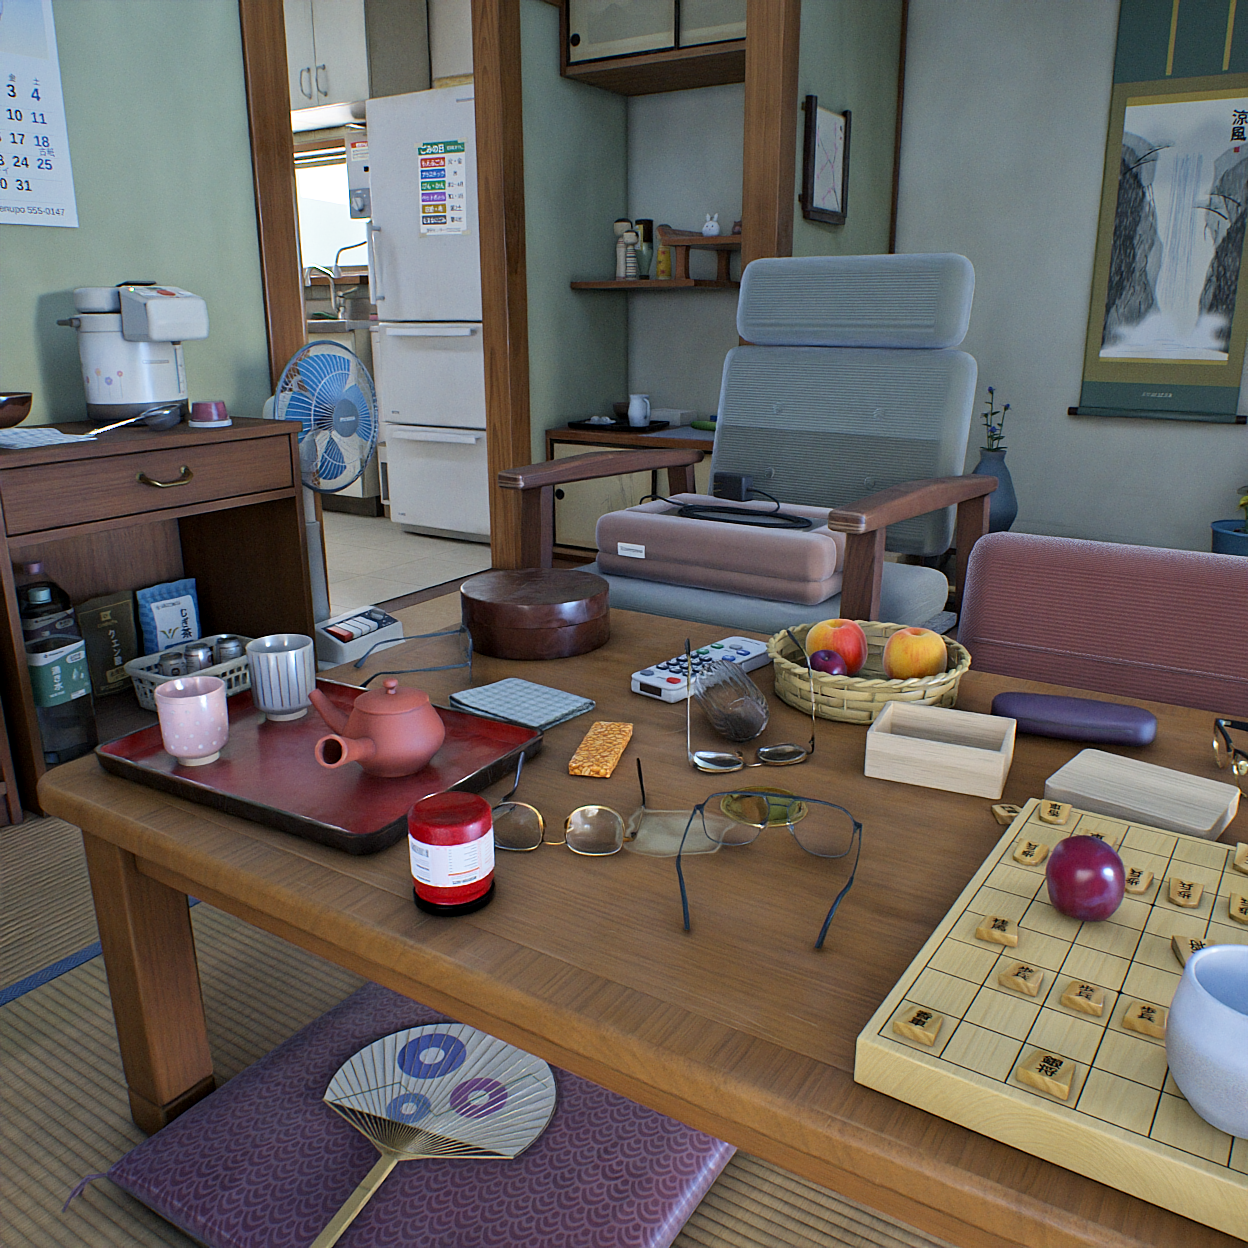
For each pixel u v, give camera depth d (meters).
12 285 2.188
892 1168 0.585
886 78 3.509
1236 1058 0.521
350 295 5.249
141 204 2.402
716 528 1.714
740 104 3.716
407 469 4.273
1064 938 0.726
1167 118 3.188
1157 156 3.227
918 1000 0.662
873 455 1.984
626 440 3.645
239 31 2.542
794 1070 0.648
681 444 3.531
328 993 1.433
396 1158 1.045
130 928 1.079
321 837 0.915
